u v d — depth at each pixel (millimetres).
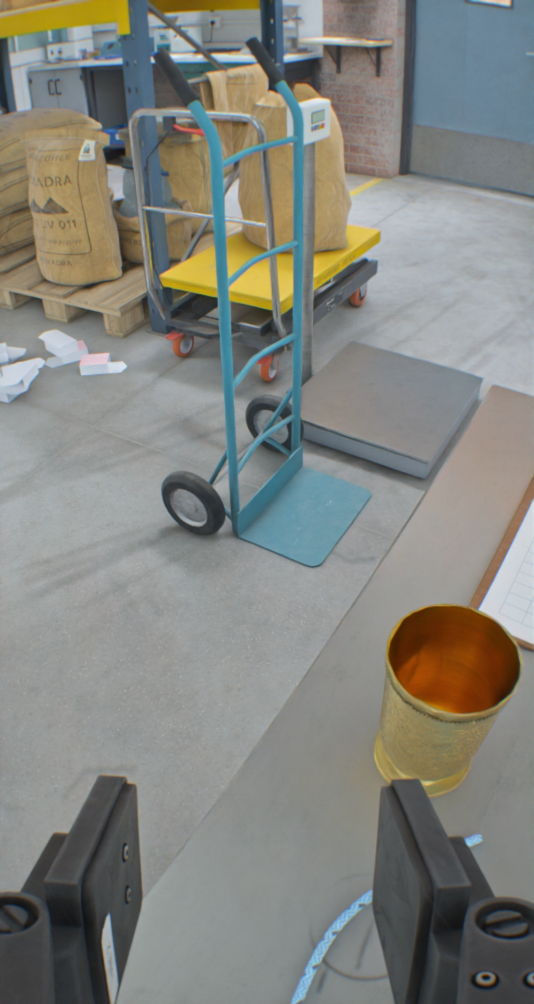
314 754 435
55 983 81
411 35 3953
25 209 3268
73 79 4725
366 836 390
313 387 2287
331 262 2478
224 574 1780
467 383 2287
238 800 412
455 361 2568
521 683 467
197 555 1835
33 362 2589
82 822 106
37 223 2729
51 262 2823
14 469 2149
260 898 364
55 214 2647
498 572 541
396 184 4472
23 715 1471
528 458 661
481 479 638
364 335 2737
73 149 2514
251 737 1422
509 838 381
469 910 84
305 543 1846
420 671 419
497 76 3869
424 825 105
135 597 1730
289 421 1939
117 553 1850
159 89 5060
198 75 4206
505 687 366
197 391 2451
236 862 381
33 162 2578
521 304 2963
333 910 356
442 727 342
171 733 1434
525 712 449
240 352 2657
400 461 2037
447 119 4257
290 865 379
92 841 100
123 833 112
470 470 649
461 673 411
